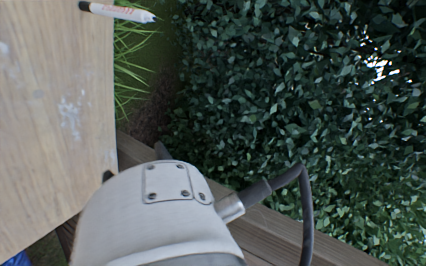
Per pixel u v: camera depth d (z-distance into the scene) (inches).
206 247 2.43
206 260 2.26
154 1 55.72
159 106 77.74
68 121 13.35
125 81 58.14
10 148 10.73
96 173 17.40
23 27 9.46
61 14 10.61
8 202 11.62
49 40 10.57
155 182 3.47
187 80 88.85
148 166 3.81
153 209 3.03
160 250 2.16
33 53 10.14
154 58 65.41
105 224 2.97
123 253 2.50
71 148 14.26
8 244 12.56
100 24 12.86
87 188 16.95
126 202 3.17
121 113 61.36
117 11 9.96
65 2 10.57
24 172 11.79
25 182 12.04
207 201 3.53
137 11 9.49
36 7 9.62
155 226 2.80
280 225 16.91
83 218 3.41
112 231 2.83
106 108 16.07
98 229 2.96
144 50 60.08
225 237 2.93
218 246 2.57
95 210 3.29
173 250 2.21
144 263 2.04
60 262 58.03
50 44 10.68
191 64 86.87
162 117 82.28
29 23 9.60
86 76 13.42
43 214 13.86
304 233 3.63
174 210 3.06
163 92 76.95
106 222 2.99
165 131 88.00
